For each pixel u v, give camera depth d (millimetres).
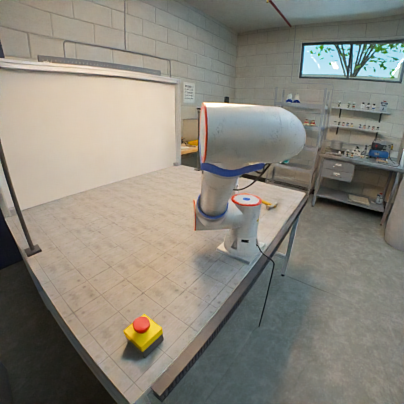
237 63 3857
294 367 1066
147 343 436
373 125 2854
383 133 2799
